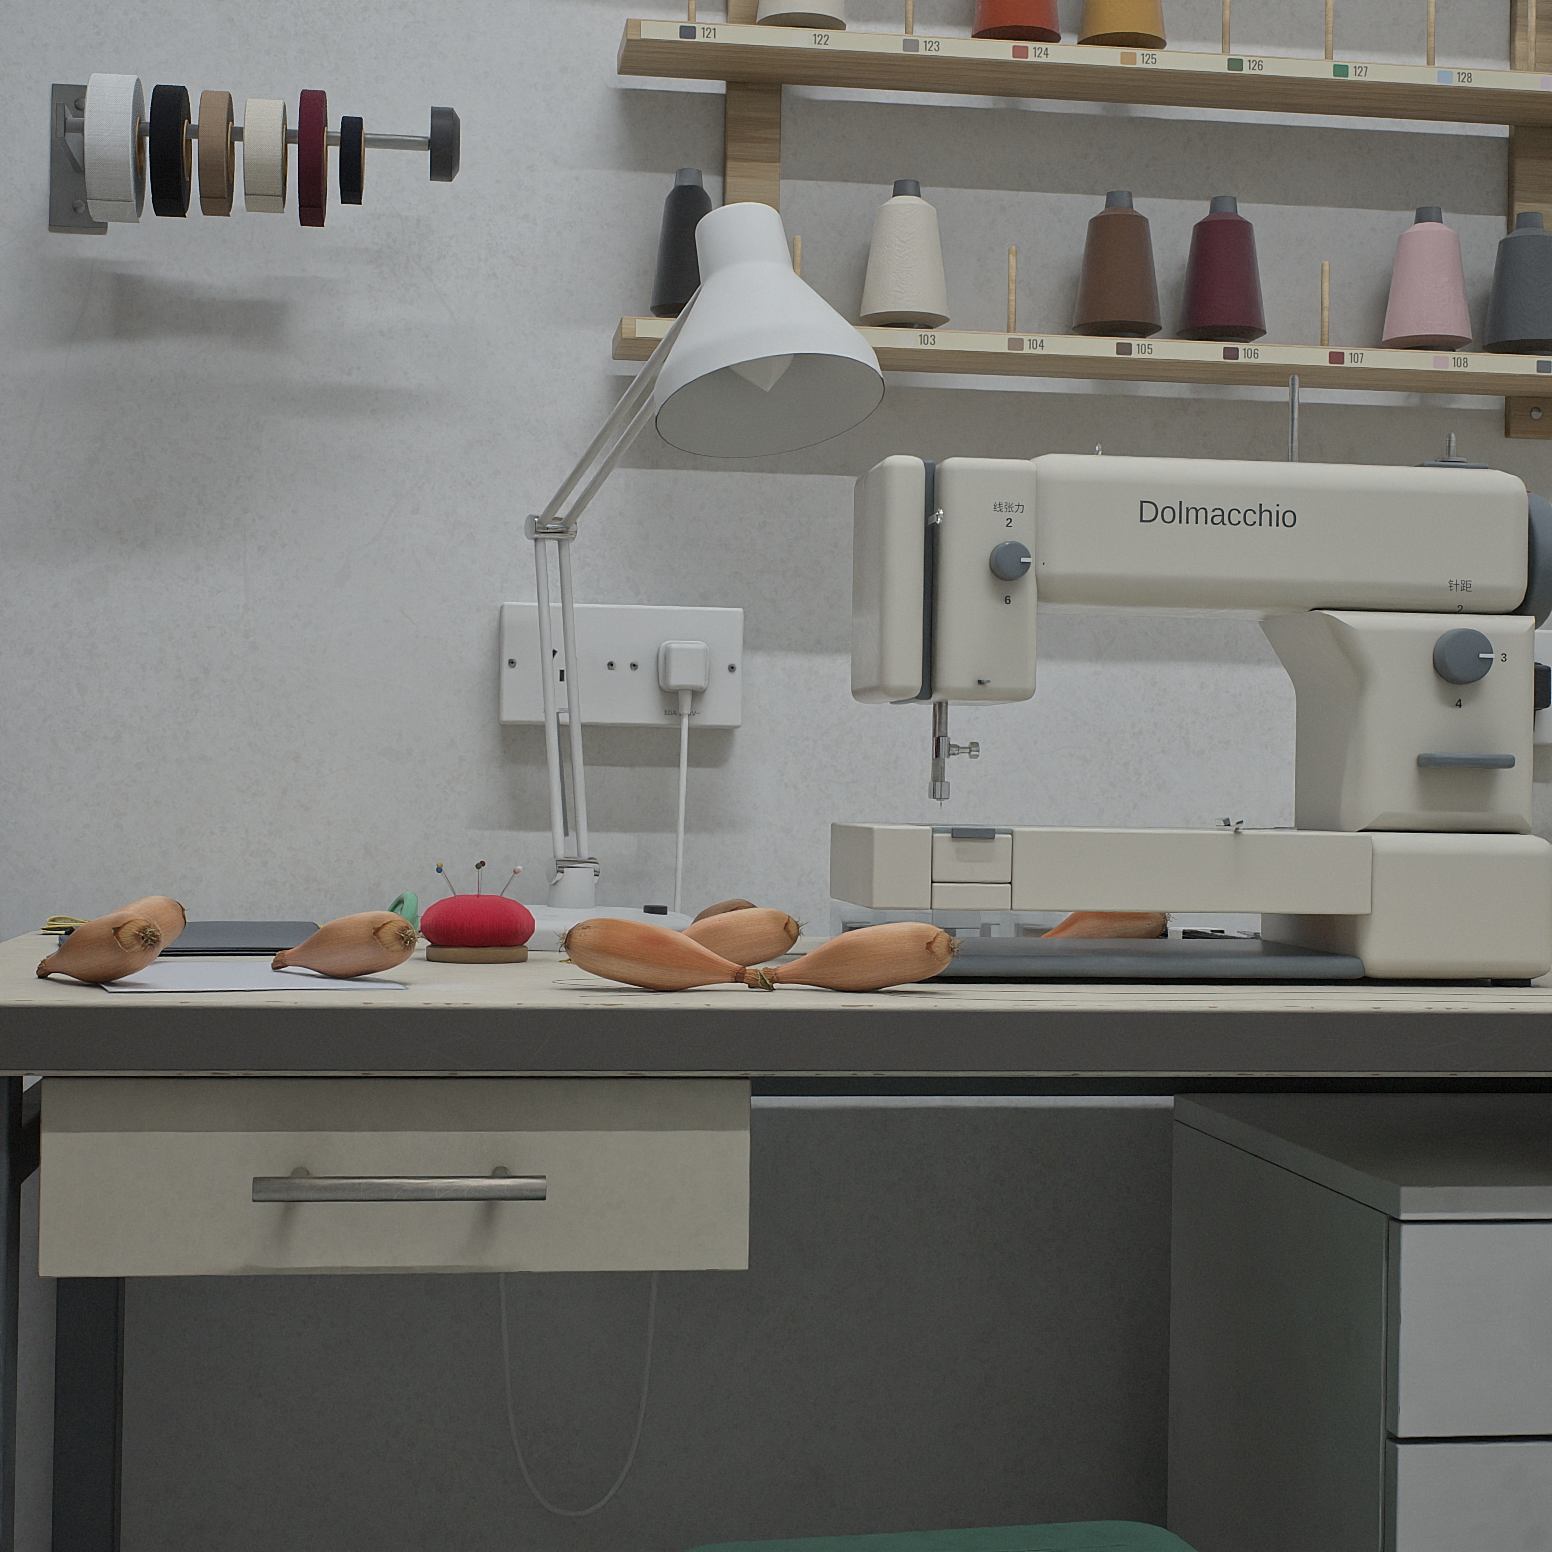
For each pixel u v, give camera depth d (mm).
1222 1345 1594
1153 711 1853
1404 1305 1313
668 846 1802
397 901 1551
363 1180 1159
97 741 1747
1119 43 1775
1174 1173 1702
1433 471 1420
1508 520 1418
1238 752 1862
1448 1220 1325
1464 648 1392
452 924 1435
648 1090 1220
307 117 1646
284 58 1768
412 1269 1203
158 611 1753
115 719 1748
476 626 1784
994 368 1795
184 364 1757
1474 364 1787
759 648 1812
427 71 1782
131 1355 1747
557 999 1204
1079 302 1786
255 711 1762
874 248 1761
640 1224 1219
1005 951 1377
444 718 1780
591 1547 1791
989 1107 1833
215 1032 1168
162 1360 1750
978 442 1836
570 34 1796
